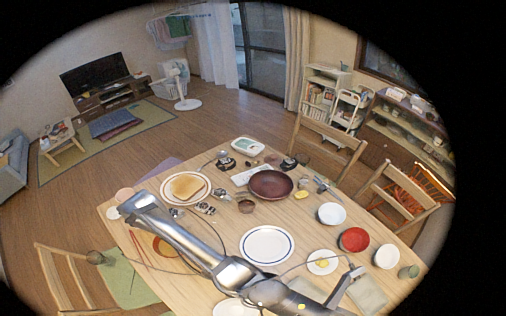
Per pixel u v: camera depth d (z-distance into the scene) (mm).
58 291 503
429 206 564
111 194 1716
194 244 325
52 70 1881
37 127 2477
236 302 512
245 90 2751
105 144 2206
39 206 1714
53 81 2054
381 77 1127
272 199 702
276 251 625
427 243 826
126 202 365
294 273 570
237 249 652
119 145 2158
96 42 1901
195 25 1982
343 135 851
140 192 379
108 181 1821
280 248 630
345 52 1151
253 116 2254
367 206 1376
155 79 3141
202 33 2122
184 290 570
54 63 1798
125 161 1970
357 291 471
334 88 1388
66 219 1581
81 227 1517
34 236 1474
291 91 1981
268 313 486
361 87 1361
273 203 751
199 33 2120
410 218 688
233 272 317
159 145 2066
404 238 1120
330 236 635
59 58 1777
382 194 808
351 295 464
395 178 700
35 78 1792
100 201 1678
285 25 1221
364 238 565
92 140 2311
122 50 2291
